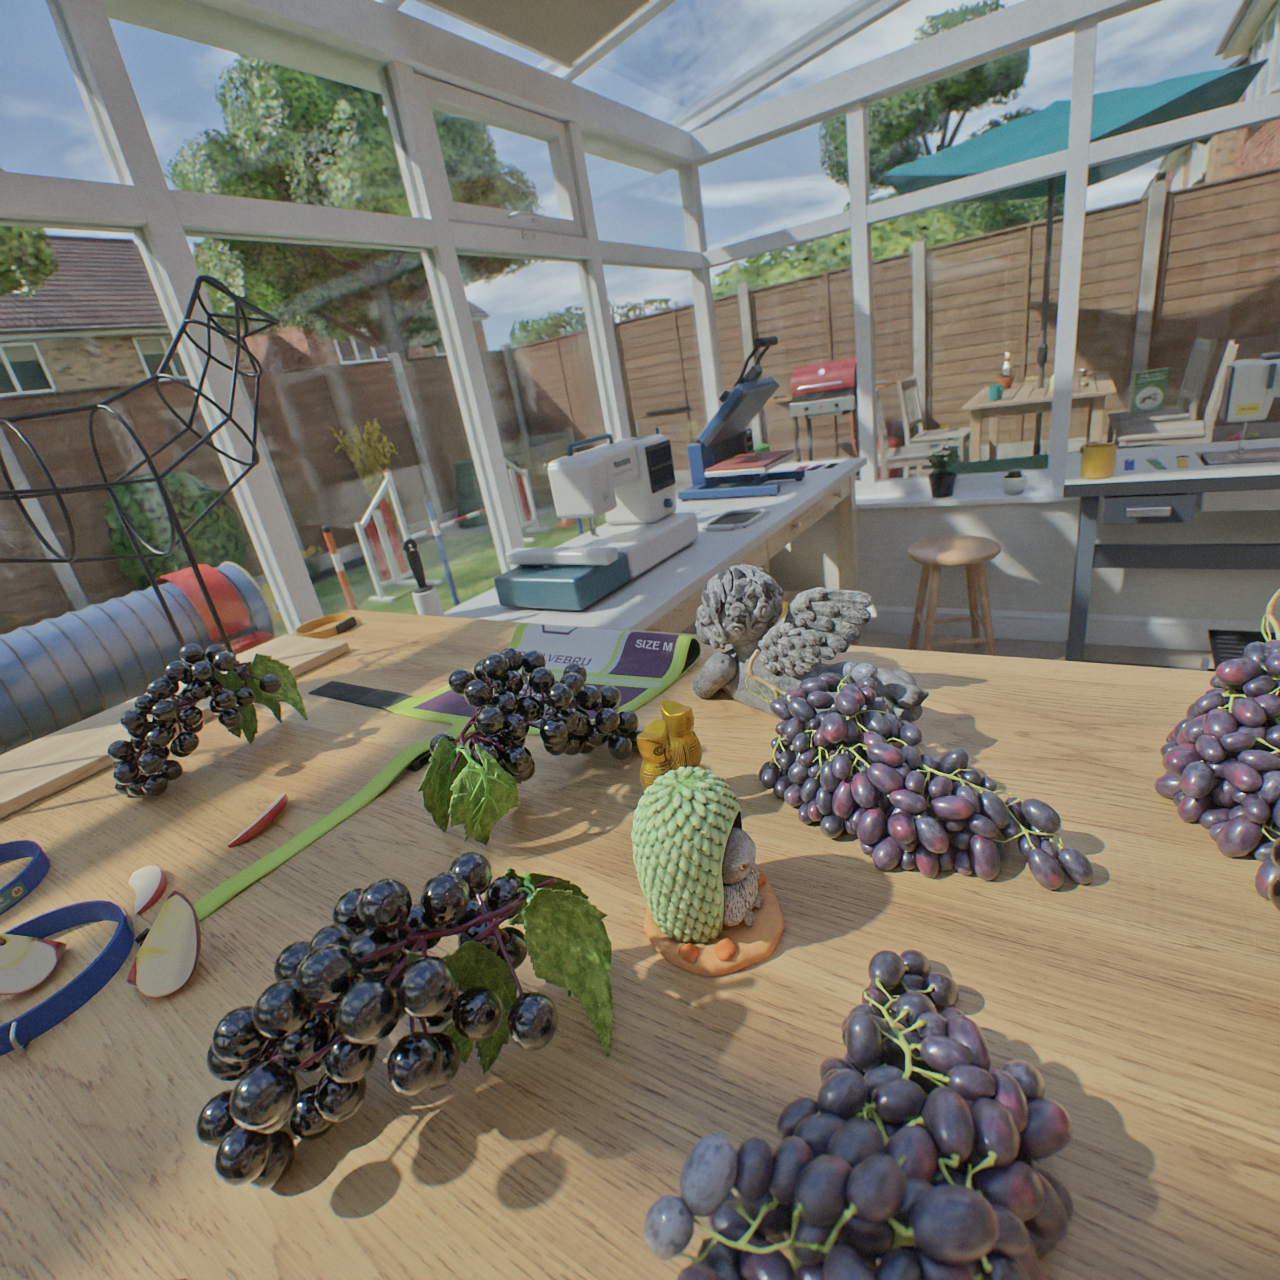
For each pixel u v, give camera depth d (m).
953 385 6.024
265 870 0.563
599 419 8.202
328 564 6.666
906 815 0.434
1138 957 0.358
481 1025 0.313
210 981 0.457
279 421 6.156
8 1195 0.337
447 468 7.869
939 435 5.214
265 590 4.927
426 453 7.581
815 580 3.060
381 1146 0.332
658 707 0.728
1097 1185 0.267
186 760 0.806
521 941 0.368
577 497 1.530
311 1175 0.324
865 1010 0.313
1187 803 0.438
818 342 6.489
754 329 6.753
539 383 8.460
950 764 0.460
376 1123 0.343
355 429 6.526
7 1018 0.454
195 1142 0.349
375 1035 0.267
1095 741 0.541
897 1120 0.254
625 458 1.607
